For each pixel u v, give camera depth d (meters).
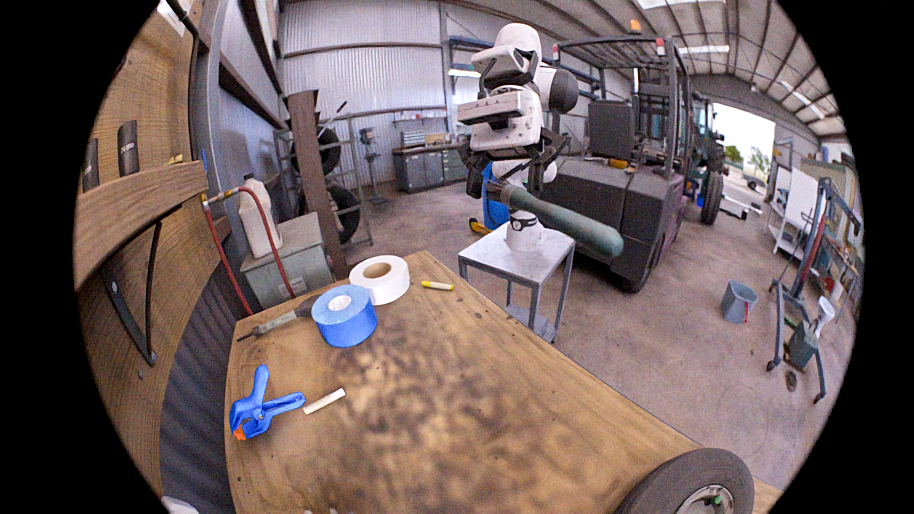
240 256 0.721
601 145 1.873
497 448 0.270
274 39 1.979
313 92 1.060
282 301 0.769
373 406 0.332
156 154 0.167
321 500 0.170
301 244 0.762
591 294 1.859
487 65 0.283
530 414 0.314
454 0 4.104
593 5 4.080
